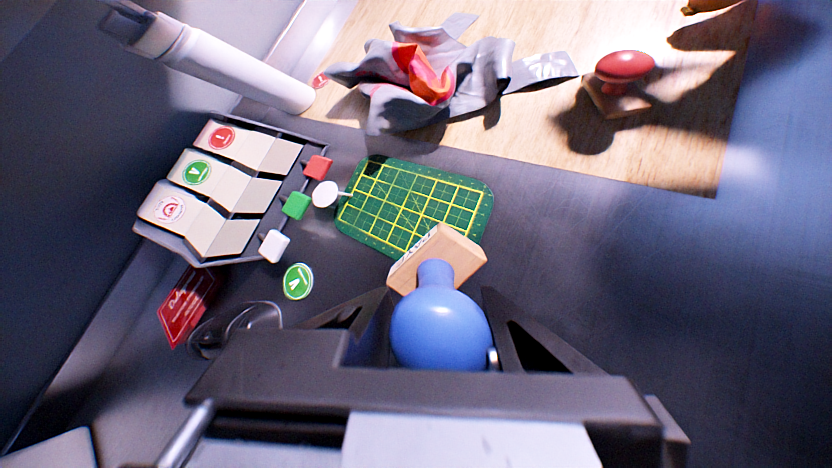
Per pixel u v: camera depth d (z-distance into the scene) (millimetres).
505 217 249
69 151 359
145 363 398
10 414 382
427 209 286
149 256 447
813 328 150
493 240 245
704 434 152
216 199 340
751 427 146
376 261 291
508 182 260
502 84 270
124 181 411
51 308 386
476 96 304
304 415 56
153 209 355
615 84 211
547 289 212
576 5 306
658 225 197
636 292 188
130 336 442
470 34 365
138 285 446
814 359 146
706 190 192
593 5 296
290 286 329
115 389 405
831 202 165
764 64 207
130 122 399
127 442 350
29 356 381
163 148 439
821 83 188
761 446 142
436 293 89
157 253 455
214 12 444
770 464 139
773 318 157
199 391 55
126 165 408
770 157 185
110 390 409
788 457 138
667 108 224
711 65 222
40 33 317
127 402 381
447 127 319
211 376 58
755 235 174
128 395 386
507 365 71
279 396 52
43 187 350
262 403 52
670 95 227
